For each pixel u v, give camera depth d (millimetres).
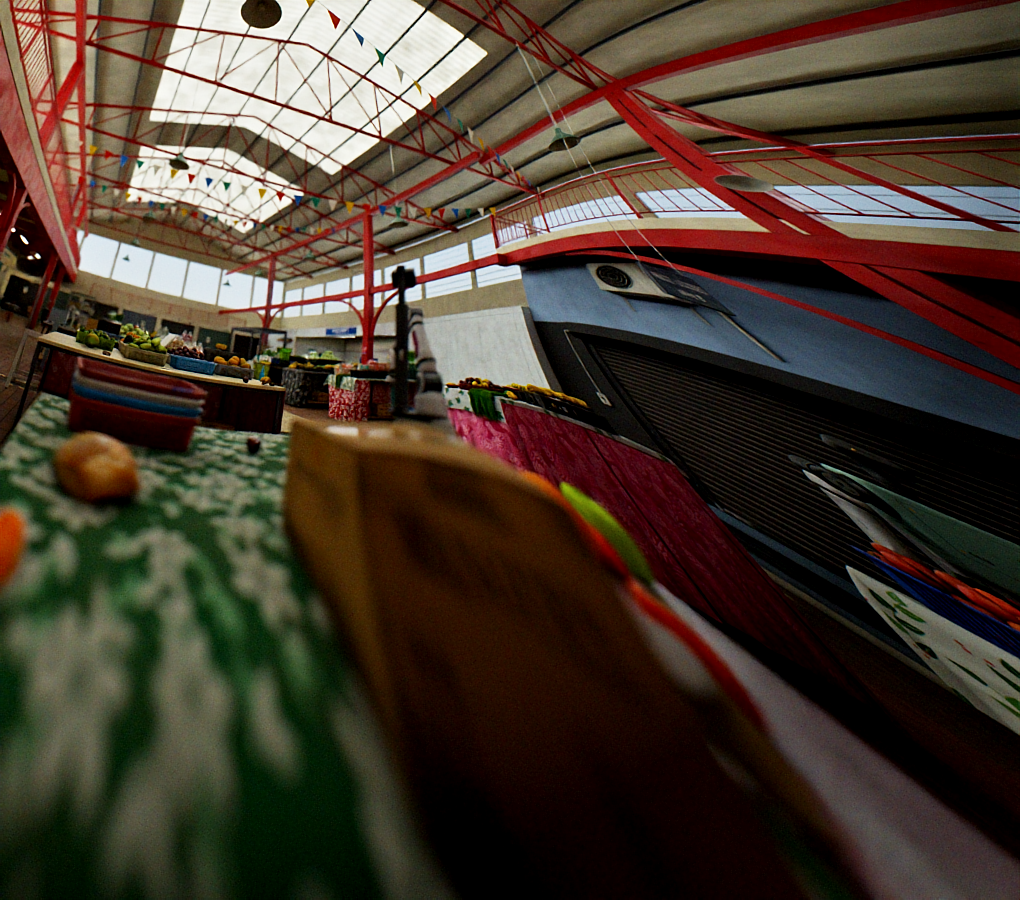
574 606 408
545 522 439
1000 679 1998
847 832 603
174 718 311
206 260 29574
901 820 691
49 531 427
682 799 375
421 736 342
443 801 334
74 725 293
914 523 2776
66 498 506
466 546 406
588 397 5911
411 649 360
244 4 4270
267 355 9611
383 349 14762
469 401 3569
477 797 340
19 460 589
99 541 431
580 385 6014
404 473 435
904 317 4563
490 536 416
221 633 368
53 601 351
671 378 5373
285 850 292
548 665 382
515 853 336
